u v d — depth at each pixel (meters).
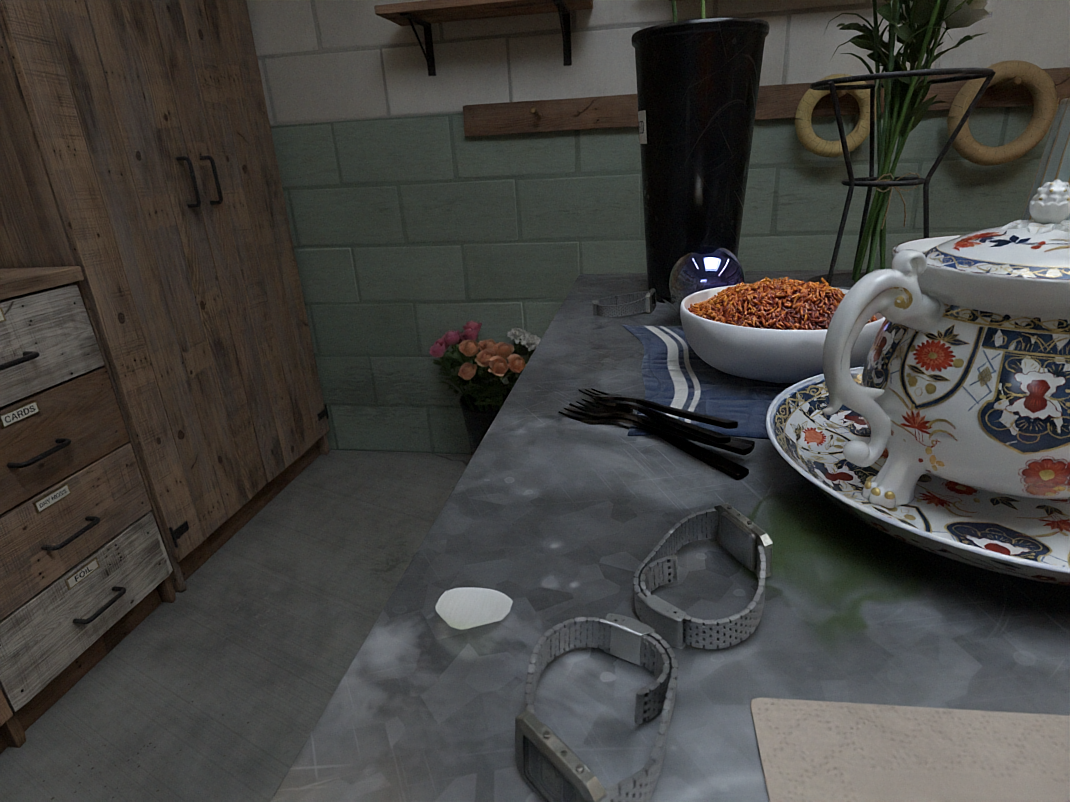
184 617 1.628
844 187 1.859
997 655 0.238
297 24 1.938
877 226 0.766
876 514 0.275
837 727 0.211
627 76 1.843
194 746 1.263
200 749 1.256
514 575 0.299
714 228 0.721
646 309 0.734
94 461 1.427
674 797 0.193
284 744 1.258
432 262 2.157
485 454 0.419
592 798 0.173
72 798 1.168
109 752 1.258
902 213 1.860
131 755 1.250
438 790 0.199
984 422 0.272
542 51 1.855
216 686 1.407
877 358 0.324
